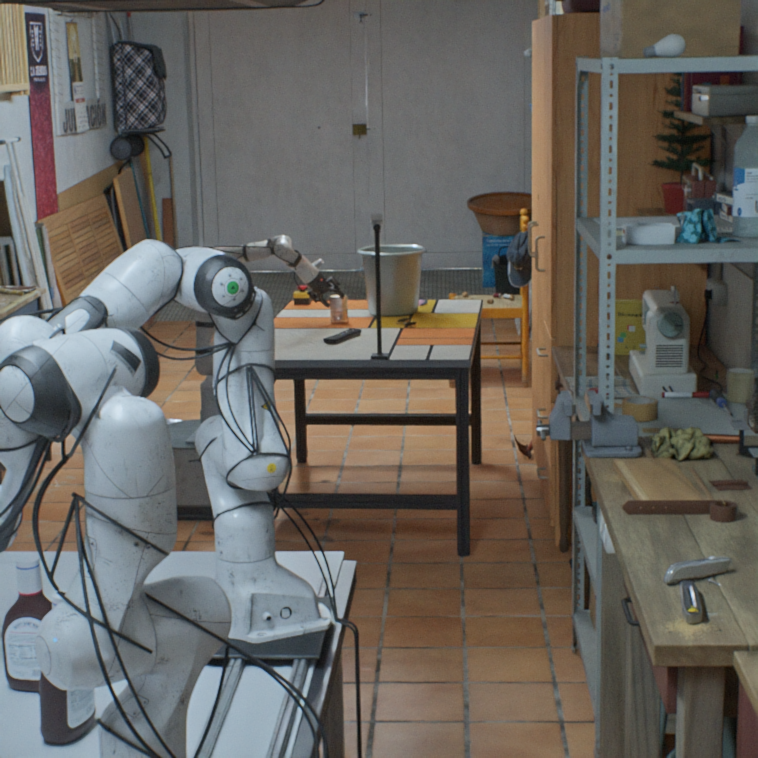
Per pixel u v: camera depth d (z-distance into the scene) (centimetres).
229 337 260.7
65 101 909.6
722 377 476.5
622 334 513.2
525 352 805.1
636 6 374.8
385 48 1107.6
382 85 1113.6
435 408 767.4
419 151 1123.0
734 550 276.9
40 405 173.5
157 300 250.4
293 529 576.5
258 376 262.2
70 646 176.5
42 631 179.0
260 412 262.1
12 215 750.8
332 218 1136.8
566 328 533.2
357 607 493.9
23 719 244.8
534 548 548.6
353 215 1135.6
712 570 262.8
